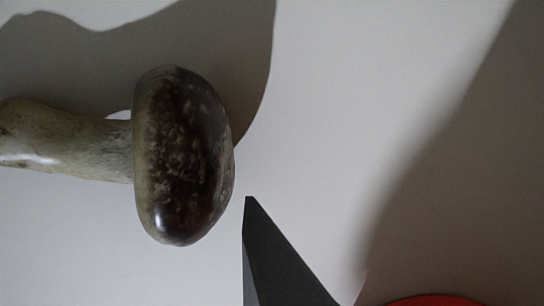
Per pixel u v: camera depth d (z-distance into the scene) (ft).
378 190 0.541
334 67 0.501
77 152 0.477
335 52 0.496
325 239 0.561
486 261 0.563
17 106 0.484
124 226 0.565
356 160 0.531
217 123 0.456
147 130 0.425
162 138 0.425
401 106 0.511
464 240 0.556
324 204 0.548
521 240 0.554
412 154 0.527
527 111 0.509
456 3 0.478
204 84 0.459
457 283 0.573
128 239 0.570
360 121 0.517
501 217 0.546
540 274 0.566
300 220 0.555
